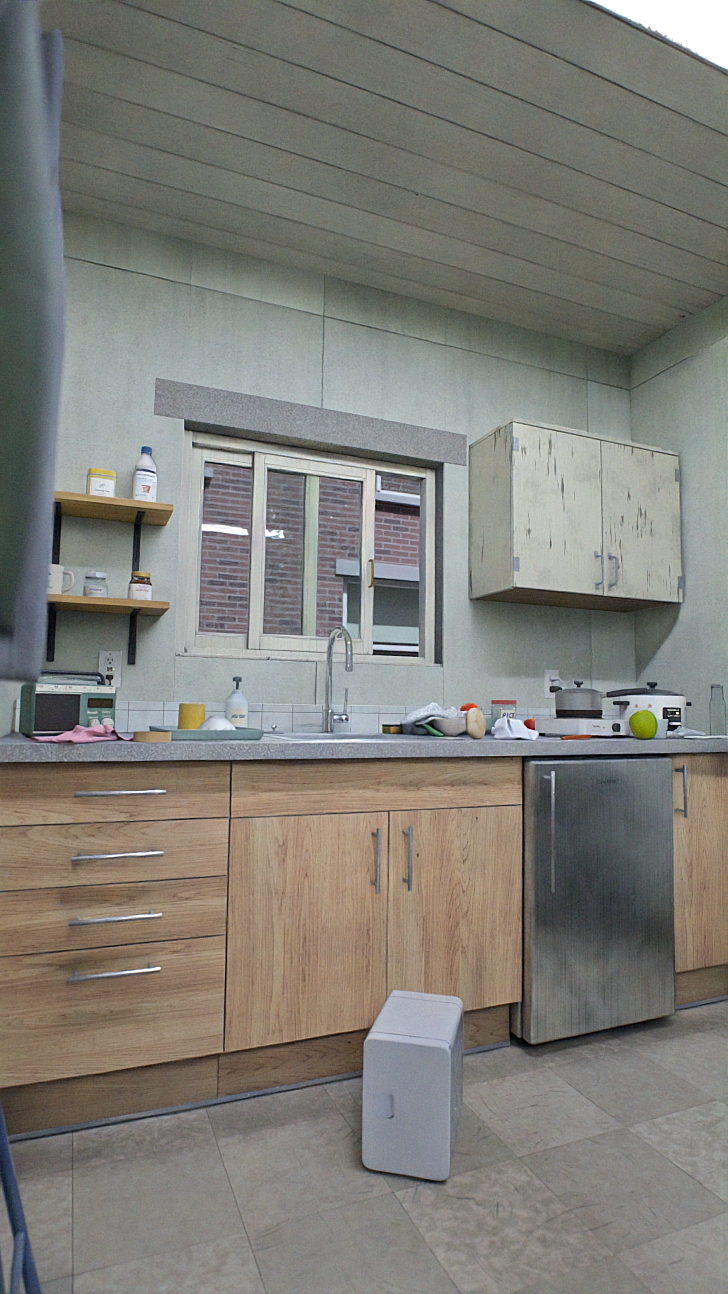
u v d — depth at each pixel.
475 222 2.291
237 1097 1.737
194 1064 1.706
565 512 2.556
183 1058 1.636
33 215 0.359
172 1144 1.548
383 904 1.857
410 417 2.691
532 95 1.799
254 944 1.719
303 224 2.315
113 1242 1.251
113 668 2.207
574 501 2.576
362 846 1.846
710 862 2.314
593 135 1.923
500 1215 1.340
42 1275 1.169
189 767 1.690
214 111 1.864
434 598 2.761
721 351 2.678
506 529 2.500
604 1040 2.079
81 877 1.580
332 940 1.796
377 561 8.119
